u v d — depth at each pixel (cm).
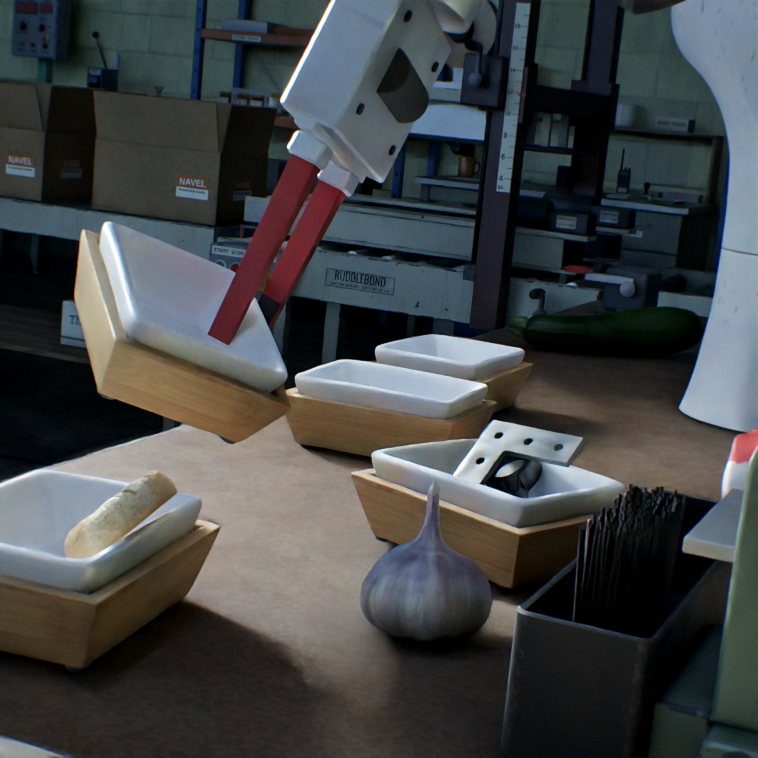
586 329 148.6
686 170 699.4
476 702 59.6
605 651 52.3
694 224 659.3
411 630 64.2
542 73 721.7
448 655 64.4
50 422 463.8
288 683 59.7
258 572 72.9
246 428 73.0
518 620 53.6
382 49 73.2
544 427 113.2
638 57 701.5
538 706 53.6
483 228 355.5
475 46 336.3
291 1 771.6
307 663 61.9
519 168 354.4
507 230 353.8
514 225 357.9
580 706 53.0
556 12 714.8
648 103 702.5
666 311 150.3
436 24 79.3
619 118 692.8
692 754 52.3
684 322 149.8
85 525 60.6
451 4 76.0
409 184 758.4
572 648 52.8
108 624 58.9
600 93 414.1
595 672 52.6
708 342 122.1
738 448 83.0
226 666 60.8
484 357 119.4
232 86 792.7
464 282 367.1
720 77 119.0
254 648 63.0
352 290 380.0
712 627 61.0
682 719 52.3
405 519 77.7
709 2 118.4
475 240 359.6
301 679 60.2
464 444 84.3
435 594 63.4
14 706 55.1
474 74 342.6
